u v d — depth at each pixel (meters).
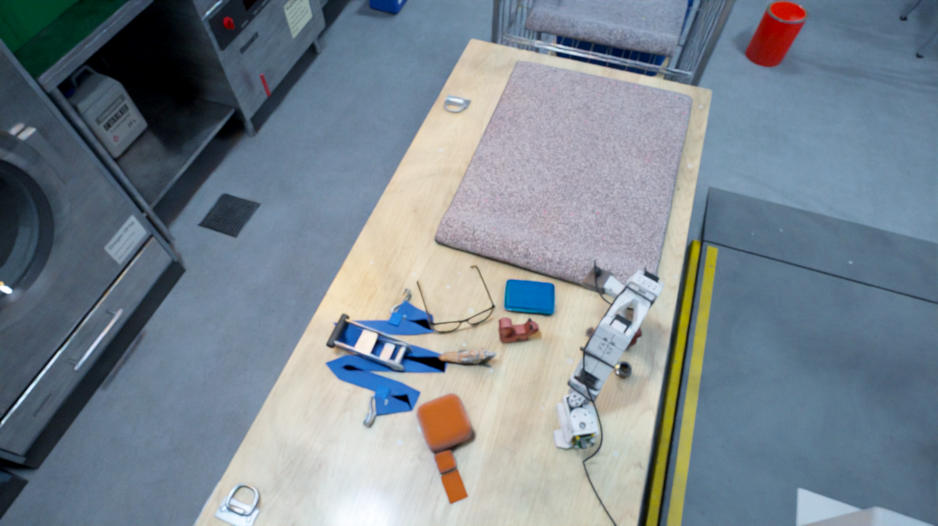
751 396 1.895
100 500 1.788
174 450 1.870
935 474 1.750
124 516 1.761
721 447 1.804
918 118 2.680
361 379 1.064
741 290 2.122
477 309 1.146
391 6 3.159
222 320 2.136
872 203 2.400
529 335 1.084
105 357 1.981
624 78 1.533
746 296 2.107
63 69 1.633
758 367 1.952
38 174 1.475
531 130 1.400
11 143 1.385
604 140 1.378
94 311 1.845
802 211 2.374
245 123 2.599
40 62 1.642
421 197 1.311
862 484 1.737
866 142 2.598
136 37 2.312
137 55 2.411
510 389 1.052
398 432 1.011
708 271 2.170
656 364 1.075
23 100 1.425
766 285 2.132
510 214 1.254
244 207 2.434
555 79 1.506
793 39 2.779
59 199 1.552
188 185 2.514
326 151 2.616
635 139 1.378
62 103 1.696
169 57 2.344
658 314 1.133
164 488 1.805
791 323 2.043
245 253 2.305
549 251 1.170
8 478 1.723
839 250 2.237
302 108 2.781
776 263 2.186
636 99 1.457
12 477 1.755
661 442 1.820
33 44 1.690
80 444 1.886
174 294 2.202
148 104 2.487
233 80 2.356
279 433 1.013
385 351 1.082
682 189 1.313
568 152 1.357
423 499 0.948
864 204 2.398
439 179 1.341
